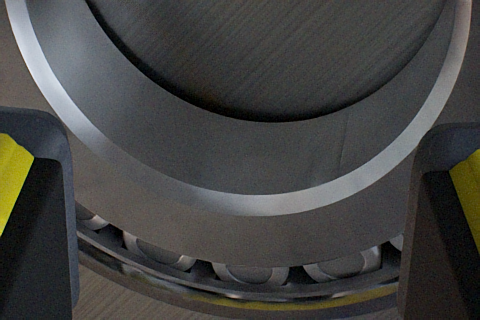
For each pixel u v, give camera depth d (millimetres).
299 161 181
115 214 181
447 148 116
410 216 121
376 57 186
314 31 186
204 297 192
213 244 180
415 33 183
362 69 188
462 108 161
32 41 170
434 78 164
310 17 185
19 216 109
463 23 155
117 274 193
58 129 117
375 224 173
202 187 178
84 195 180
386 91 182
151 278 193
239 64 192
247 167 182
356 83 189
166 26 191
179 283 193
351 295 187
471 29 155
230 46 190
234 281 190
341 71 189
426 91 165
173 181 178
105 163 176
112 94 183
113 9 191
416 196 119
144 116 185
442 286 109
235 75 193
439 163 116
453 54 158
